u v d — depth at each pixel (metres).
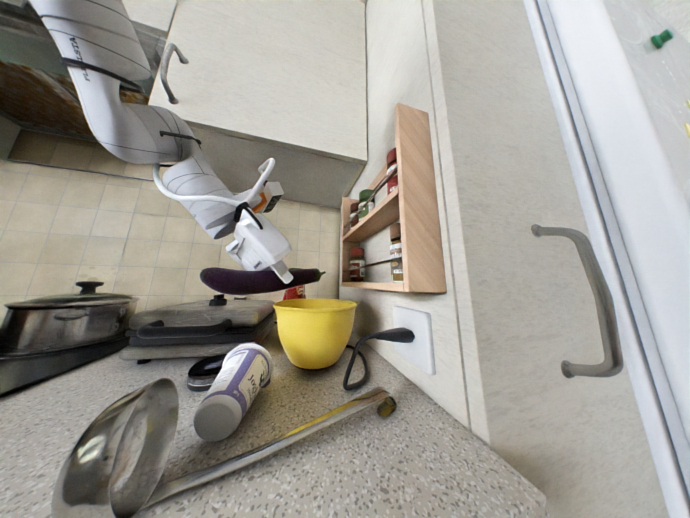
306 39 0.519
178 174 0.225
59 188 0.546
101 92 0.179
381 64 0.461
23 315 0.314
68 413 0.187
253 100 0.434
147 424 0.143
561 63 0.341
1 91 0.445
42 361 0.289
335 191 0.665
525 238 0.233
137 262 0.564
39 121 0.528
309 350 0.270
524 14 0.375
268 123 0.434
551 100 0.332
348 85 0.531
